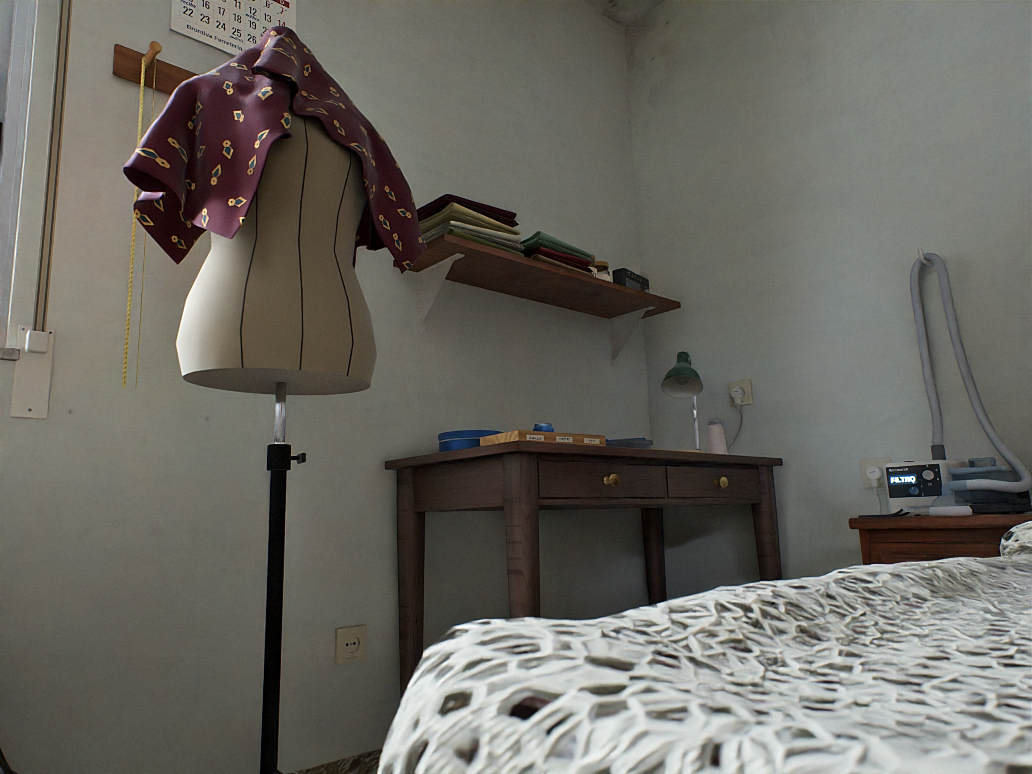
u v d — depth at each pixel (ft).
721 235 8.281
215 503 5.249
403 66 7.076
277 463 4.248
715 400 8.123
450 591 6.471
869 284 6.987
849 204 7.212
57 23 5.073
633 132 9.441
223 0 5.896
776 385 7.594
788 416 7.462
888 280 6.860
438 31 7.461
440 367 6.792
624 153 9.298
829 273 7.291
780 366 7.582
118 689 4.678
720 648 1.217
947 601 1.835
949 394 6.381
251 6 6.055
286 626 5.450
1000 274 6.187
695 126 8.709
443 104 7.347
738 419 7.885
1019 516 4.832
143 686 4.773
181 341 4.069
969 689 1.012
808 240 7.492
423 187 7.001
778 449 7.508
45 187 4.766
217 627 5.127
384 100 6.854
